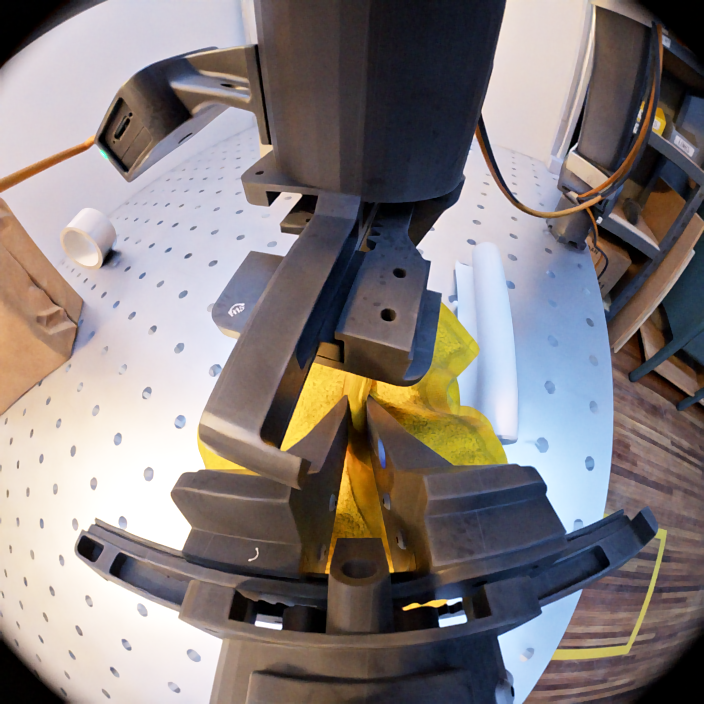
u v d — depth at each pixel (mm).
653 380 871
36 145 180
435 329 68
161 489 155
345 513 111
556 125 388
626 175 120
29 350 171
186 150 531
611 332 999
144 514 144
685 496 525
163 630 95
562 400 180
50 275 201
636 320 791
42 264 186
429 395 101
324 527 74
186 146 524
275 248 284
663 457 665
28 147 165
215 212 346
